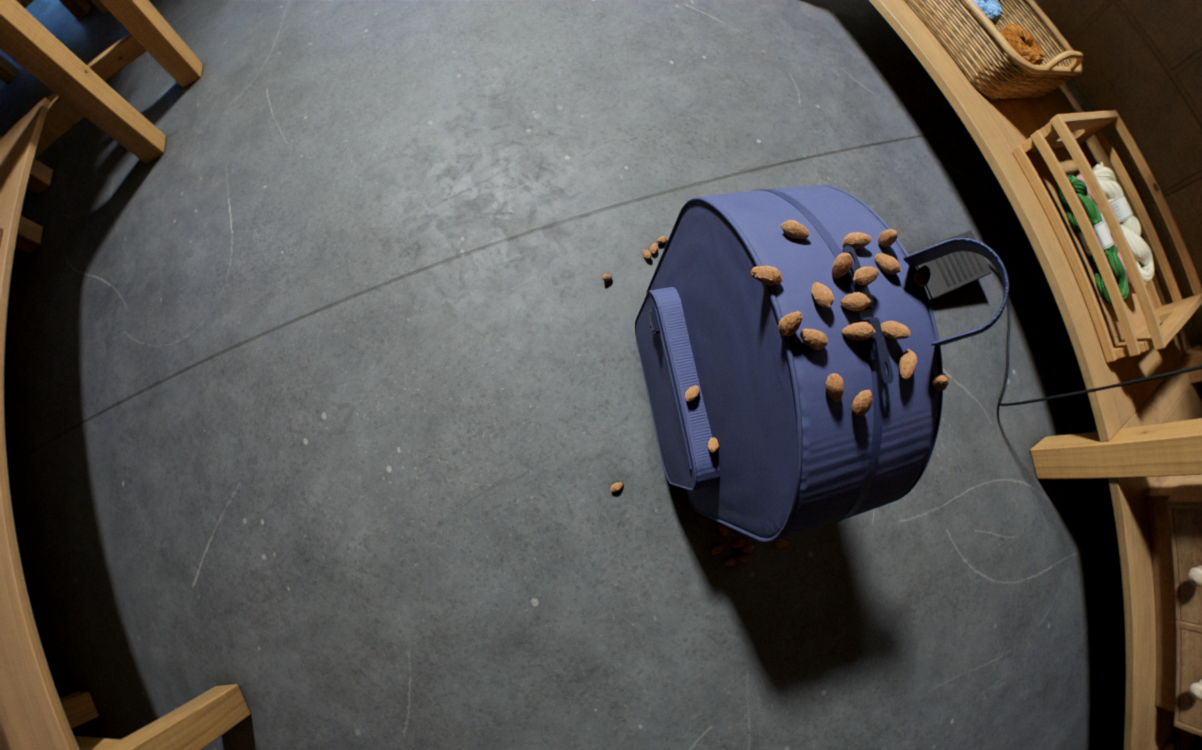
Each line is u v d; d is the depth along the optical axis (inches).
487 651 23.41
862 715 22.04
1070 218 20.11
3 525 13.46
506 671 23.18
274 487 25.15
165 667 22.46
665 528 24.71
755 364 12.44
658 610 23.83
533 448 25.61
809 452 10.75
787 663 23.00
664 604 23.89
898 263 10.56
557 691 22.94
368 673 23.03
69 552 23.79
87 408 26.07
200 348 26.87
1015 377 26.09
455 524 24.82
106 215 29.40
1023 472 24.76
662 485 25.17
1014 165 21.64
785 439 11.43
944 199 28.78
